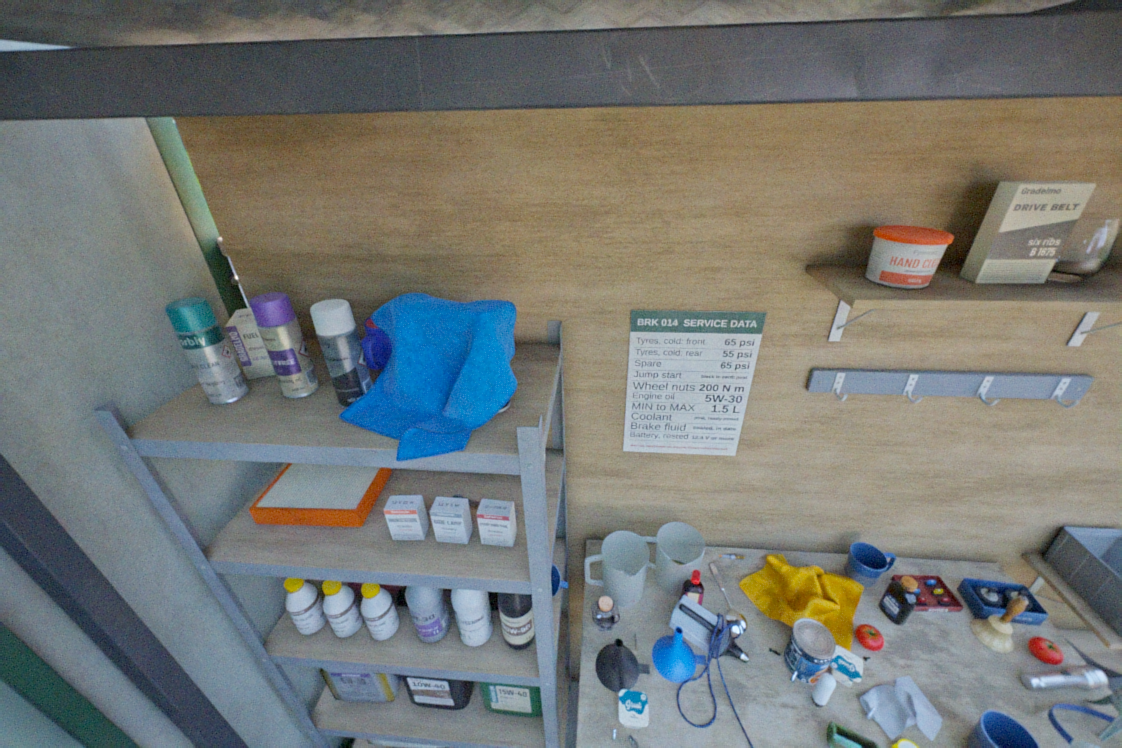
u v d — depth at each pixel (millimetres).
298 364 832
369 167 886
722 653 1022
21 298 681
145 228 863
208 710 933
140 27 588
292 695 1182
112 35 625
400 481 1102
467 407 737
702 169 838
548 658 983
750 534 1307
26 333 688
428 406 788
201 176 923
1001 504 1173
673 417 1119
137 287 851
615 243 920
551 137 832
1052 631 1105
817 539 1294
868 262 818
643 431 1149
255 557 916
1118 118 746
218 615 1051
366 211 930
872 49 276
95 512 788
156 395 892
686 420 1121
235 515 1016
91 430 779
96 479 789
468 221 923
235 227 972
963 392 1001
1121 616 1042
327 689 1367
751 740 923
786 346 1002
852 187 831
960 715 955
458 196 899
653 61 288
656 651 1069
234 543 948
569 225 909
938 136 780
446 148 857
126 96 325
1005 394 995
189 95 321
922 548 1277
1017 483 1135
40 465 709
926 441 1096
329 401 843
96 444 787
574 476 1252
